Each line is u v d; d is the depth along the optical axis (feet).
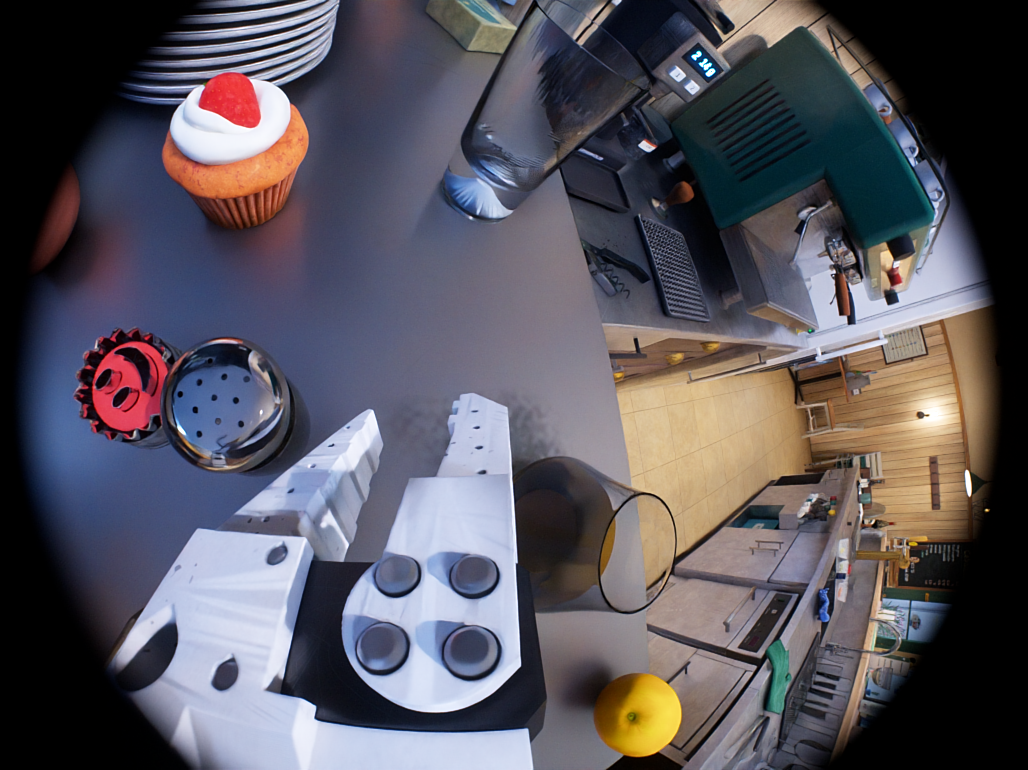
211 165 0.322
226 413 0.233
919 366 7.963
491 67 0.938
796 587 3.324
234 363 0.244
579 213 1.524
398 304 0.614
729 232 1.902
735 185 1.761
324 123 0.590
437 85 0.786
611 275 1.476
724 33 0.866
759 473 8.397
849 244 1.550
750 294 1.849
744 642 2.800
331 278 0.556
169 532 0.344
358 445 0.302
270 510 0.199
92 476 0.291
